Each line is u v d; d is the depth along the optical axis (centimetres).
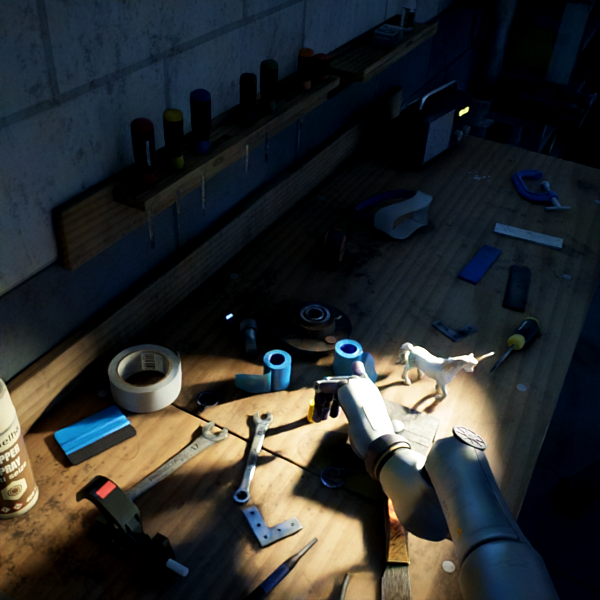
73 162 94.3
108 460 97.9
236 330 122.3
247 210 139.1
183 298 128.2
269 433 103.8
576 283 140.7
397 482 83.1
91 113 94.1
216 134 117.5
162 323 122.6
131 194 99.4
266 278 135.4
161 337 119.6
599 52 383.6
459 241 150.9
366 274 138.6
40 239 93.6
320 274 137.6
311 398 110.1
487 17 261.7
